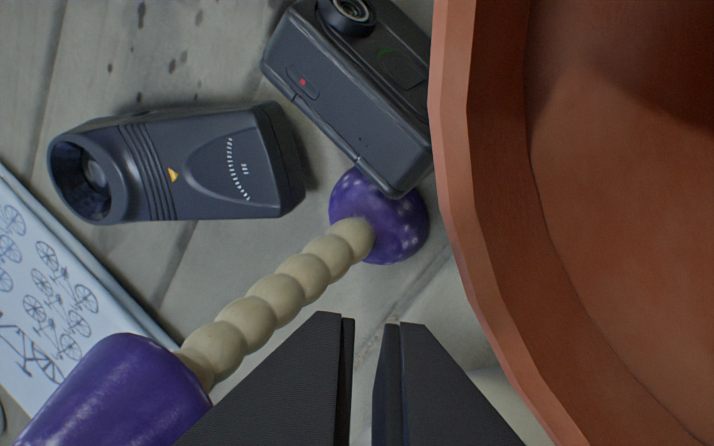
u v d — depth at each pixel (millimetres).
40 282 453
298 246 344
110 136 324
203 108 312
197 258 387
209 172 308
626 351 139
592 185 134
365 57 232
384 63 236
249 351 238
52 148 343
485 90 113
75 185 357
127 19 338
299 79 239
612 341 140
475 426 87
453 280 305
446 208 116
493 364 313
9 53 395
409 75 238
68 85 381
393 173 235
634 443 129
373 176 241
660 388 139
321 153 313
